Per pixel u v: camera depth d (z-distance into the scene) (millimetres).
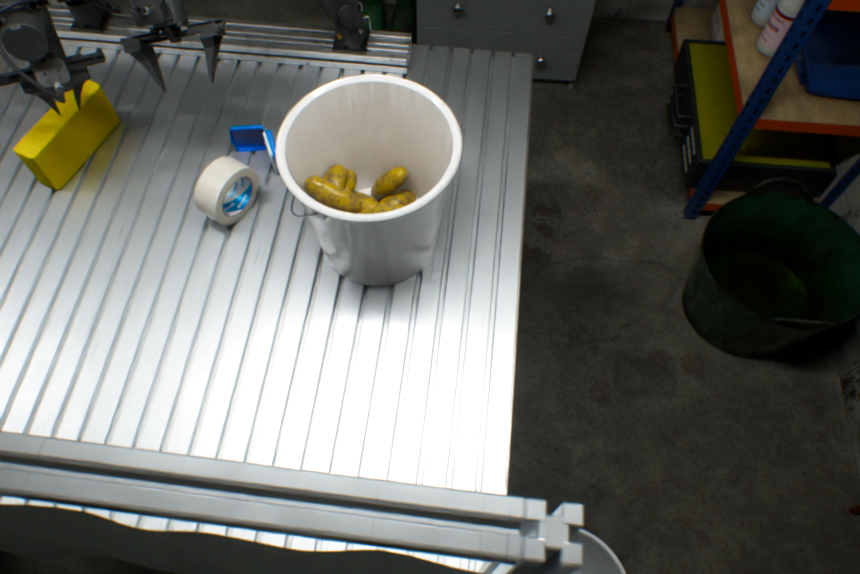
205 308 1194
